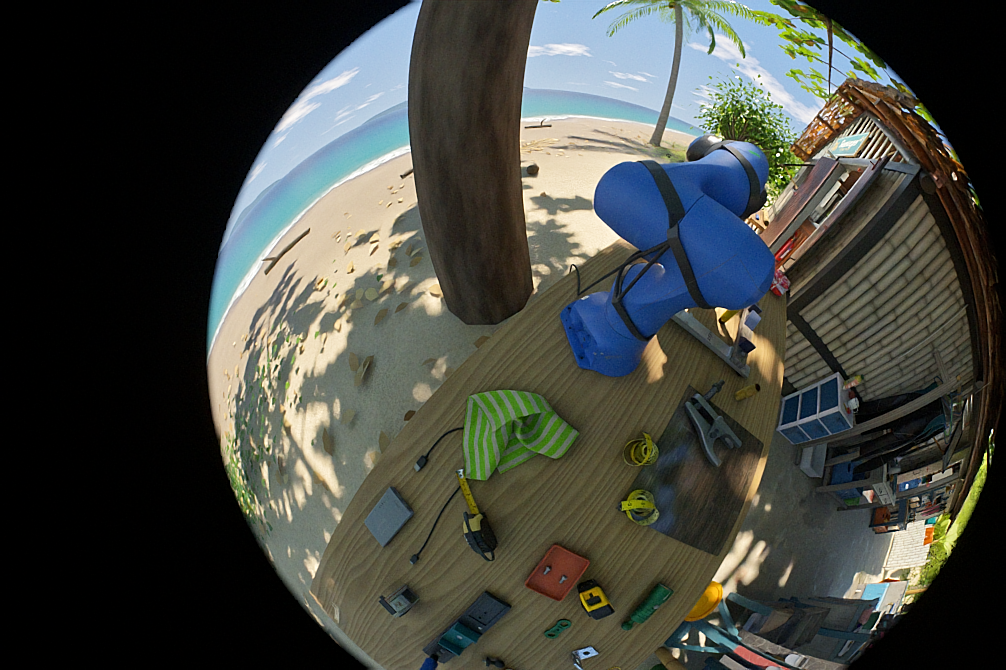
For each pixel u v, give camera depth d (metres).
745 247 0.192
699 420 0.472
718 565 0.338
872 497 1.453
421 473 0.302
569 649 0.175
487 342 0.464
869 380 0.994
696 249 0.210
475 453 0.351
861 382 1.049
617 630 0.224
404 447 0.311
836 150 0.992
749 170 0.211
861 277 0.728
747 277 0.202
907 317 0.548
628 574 0.308
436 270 0.982
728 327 0.687
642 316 0.332
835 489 1.100
